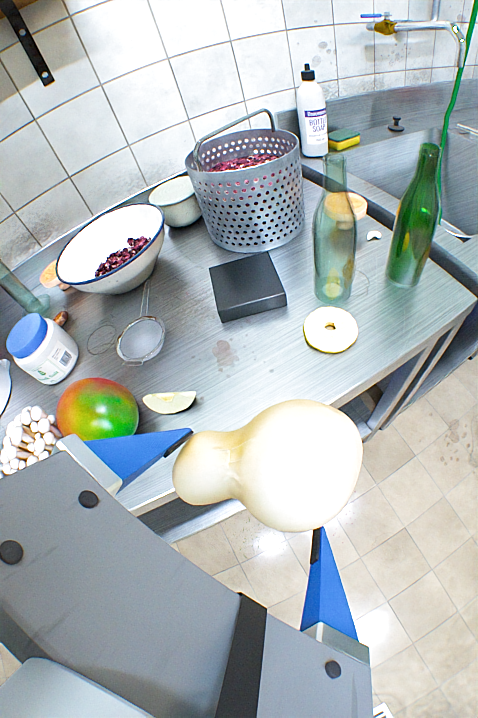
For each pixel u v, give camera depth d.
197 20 0.397
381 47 0.536
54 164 0.514
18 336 0.431
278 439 0.140
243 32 0.442
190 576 0.076
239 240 0.513
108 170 0.581
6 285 0.637
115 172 0.592
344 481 0.132
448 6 0.455
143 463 0.126
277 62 0.518
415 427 1.067
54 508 0.071
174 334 0.479
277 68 0.530
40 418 0.365
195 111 0.556
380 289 0.430
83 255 0.588
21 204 0.539
